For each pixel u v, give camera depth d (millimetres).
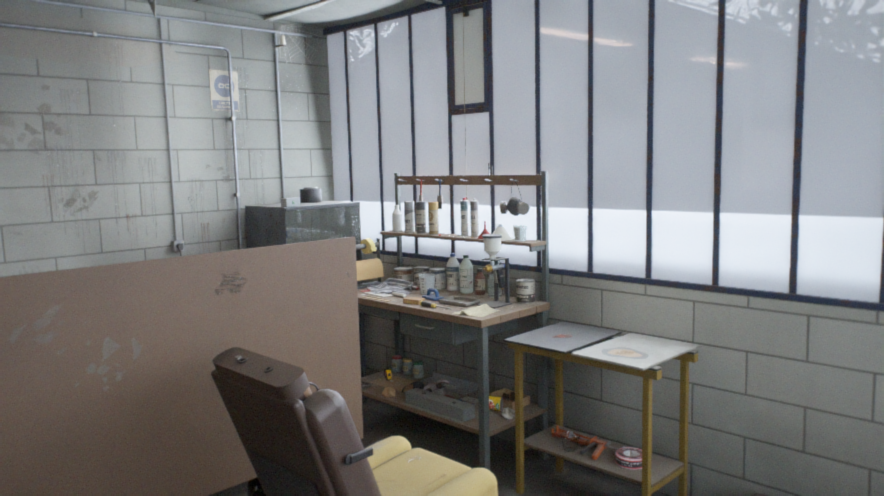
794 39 2954
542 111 3894
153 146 4349
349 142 5116
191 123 4508
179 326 2123
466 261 4212
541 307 3845
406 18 4576
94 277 1942
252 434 1999
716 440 3333
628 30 3481
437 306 3810
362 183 5072
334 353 2538
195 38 4489
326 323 2504
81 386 1939
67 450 1925
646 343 3326
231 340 2247
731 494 3309
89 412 1958
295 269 2397
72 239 4060
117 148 4200
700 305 3318
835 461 2972
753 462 3219
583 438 3529
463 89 4288
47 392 1880
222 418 2244
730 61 3148
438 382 4233
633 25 3459
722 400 3291
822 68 2891
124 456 2035
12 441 1830
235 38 4681
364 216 5095
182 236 4518
